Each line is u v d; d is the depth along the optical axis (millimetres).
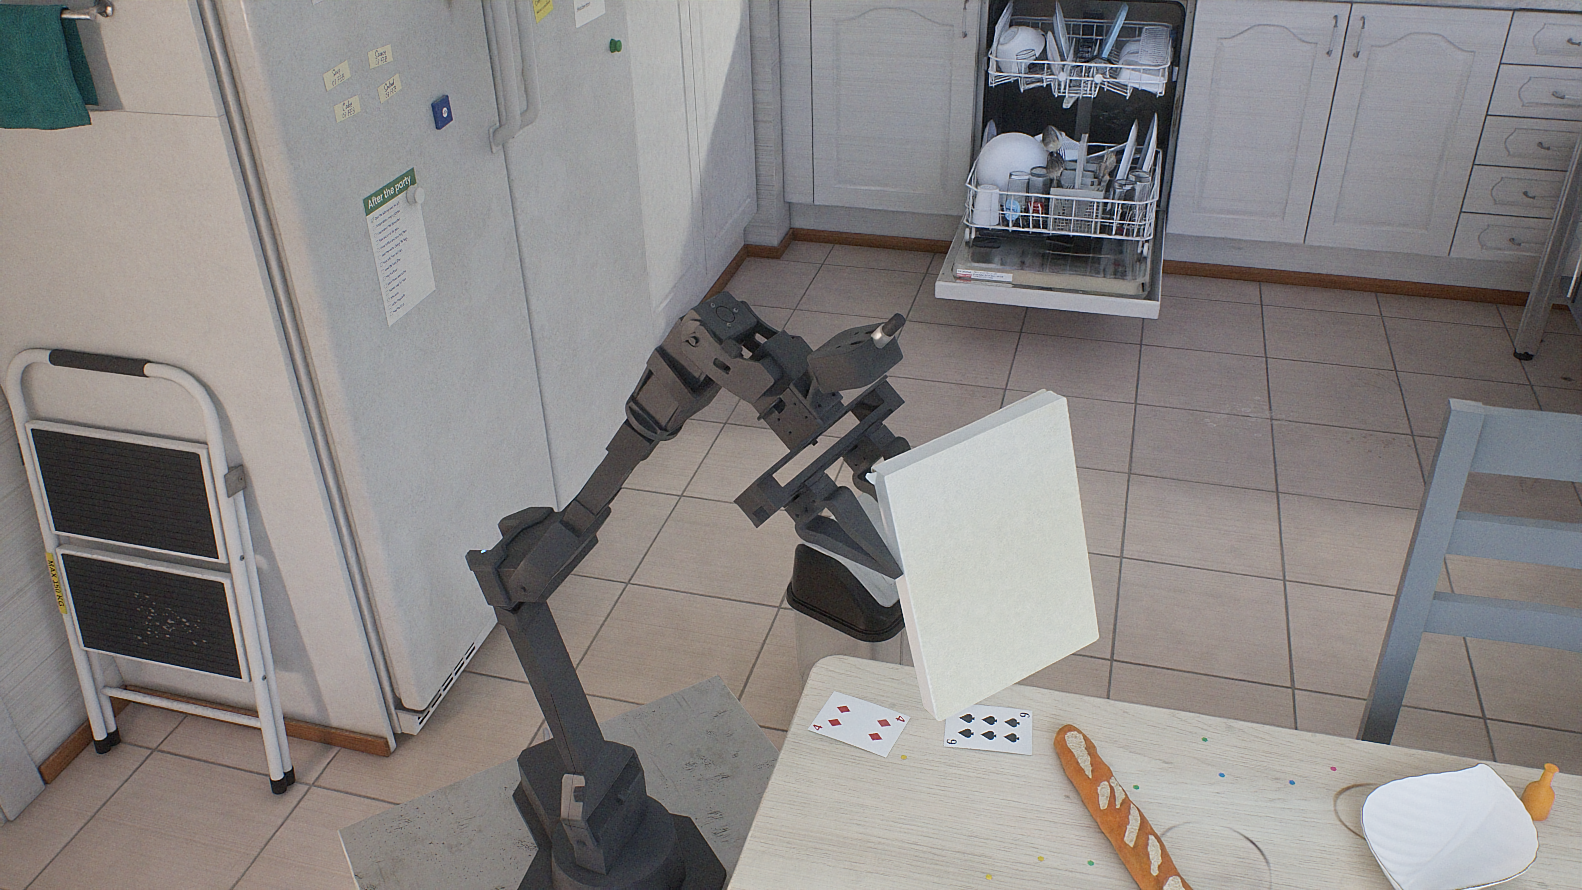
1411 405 3219
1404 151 3486
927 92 3766
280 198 1716
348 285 1851
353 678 2197
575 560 1080
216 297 1815
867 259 4069
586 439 2780
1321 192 3607
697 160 3414
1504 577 2624
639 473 3045
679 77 3205
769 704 2368
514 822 1383
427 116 1998
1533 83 3306
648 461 3089
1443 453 1410
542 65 2356
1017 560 906
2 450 2066
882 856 1152
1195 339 3551
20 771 2167
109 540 2069
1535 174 3423
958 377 3402
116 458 1991
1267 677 2392
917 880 1129
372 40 1830
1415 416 3173
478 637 2465
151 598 2092
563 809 1188
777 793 1220
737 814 1385
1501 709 2301
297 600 2126
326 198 1773
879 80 3786
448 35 2027
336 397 1883
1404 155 3492
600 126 2644
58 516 2078
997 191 3434
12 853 2106
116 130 1704
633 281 2931
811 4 3720
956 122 3790
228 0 1574
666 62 3106
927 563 872
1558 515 2803
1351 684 2369
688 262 3448
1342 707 2319
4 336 1980
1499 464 1408
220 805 2188
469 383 2240
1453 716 2291
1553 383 3295
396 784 2221
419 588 2159
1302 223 3669
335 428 1917
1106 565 2696
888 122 3848
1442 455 1411
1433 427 3127
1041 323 3657
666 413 925
